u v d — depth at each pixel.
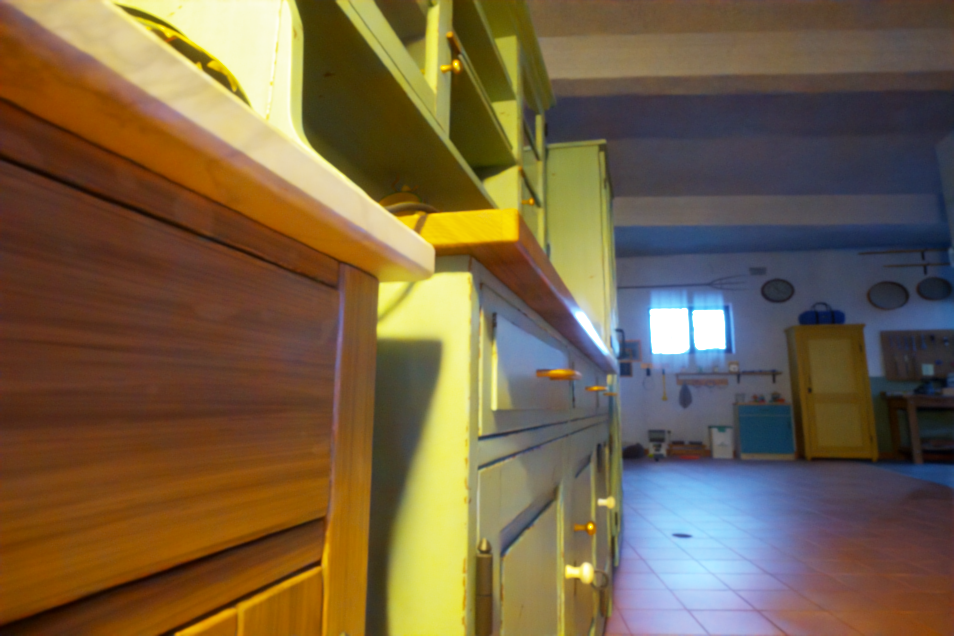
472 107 1.292
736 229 5.717
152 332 0.174
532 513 0.631
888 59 2.990
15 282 0.135
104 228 0.159
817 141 4.446
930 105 3.888
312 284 0.262
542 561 0.643
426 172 1.099
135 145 0.164
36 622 0.139
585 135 4.404
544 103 2.110
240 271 0.214
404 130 0.930
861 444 6.527
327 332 0.272
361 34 0.686
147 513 0.168
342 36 0.689
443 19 1.000
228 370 0.205
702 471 5.545
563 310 0.641
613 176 5.194
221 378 0.202
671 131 4.320
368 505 0.306
